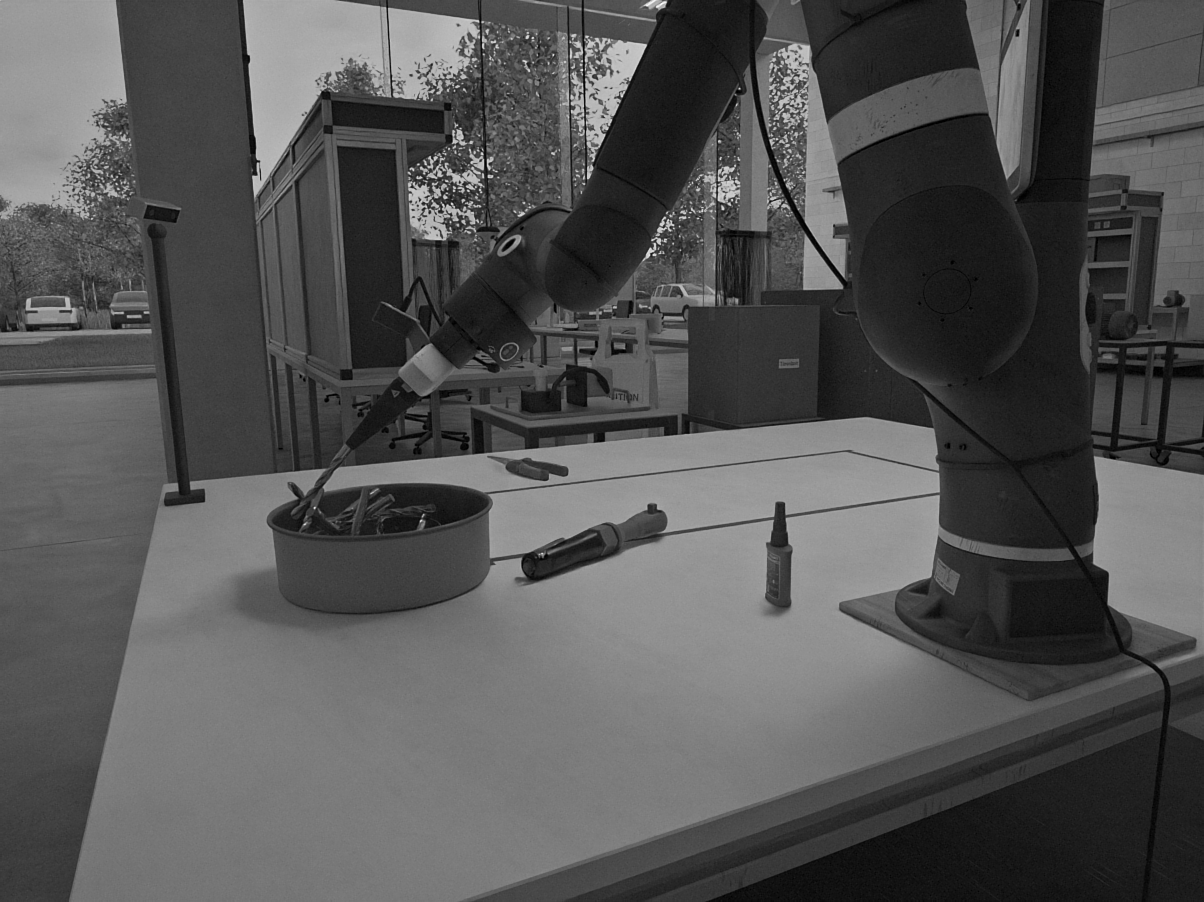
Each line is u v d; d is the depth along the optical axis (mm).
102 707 2182
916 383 744
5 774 1874
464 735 629
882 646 779
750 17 561
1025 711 654
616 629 827
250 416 3760
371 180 3078
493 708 670
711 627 829
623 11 14296
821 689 695
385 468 1636
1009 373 741
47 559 3460
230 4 3482
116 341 24947
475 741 620
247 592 945
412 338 902
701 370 3787
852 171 585
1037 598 733
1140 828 1268
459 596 924
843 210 15715
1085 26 686
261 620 861
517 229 891
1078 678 694
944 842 1242
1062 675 695
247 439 3769
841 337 3771
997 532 746
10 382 11146
